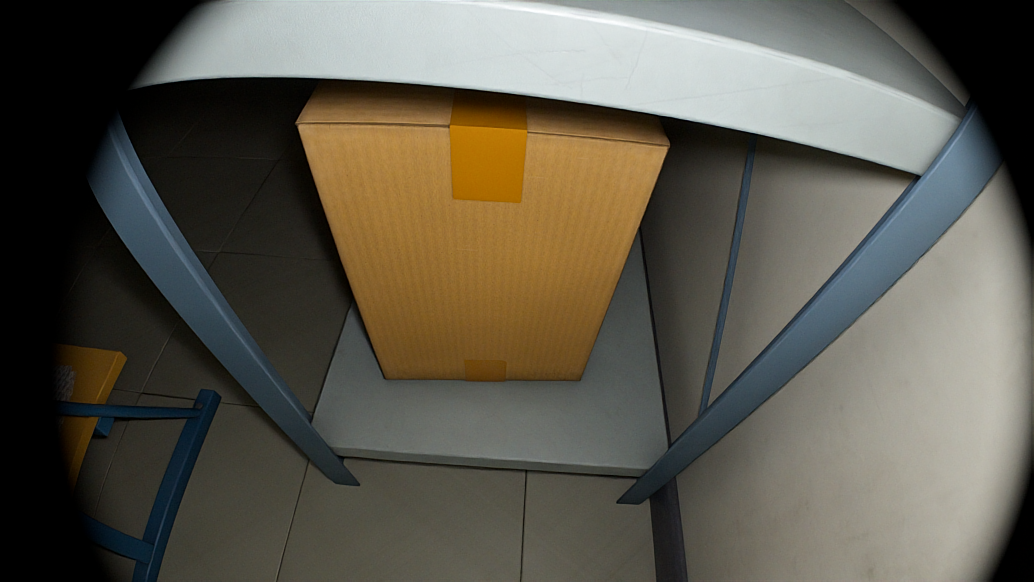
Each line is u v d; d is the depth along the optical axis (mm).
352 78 146
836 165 306
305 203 858
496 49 138
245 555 504
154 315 671
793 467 333
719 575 425
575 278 381
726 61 138
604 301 411
